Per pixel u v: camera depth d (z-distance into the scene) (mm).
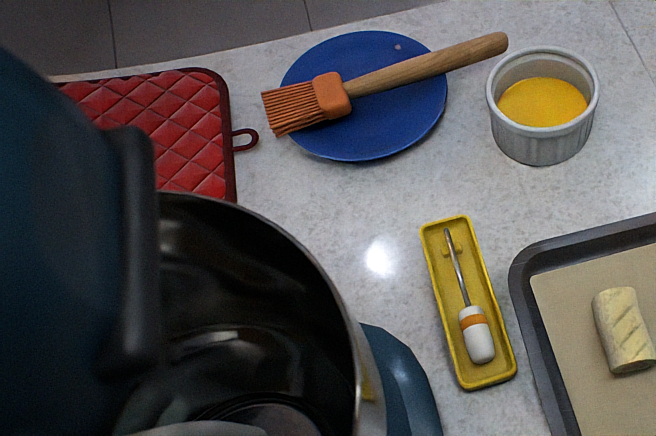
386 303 411
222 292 302
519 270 397
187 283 294
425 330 400
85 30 1901
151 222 120
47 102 111
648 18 527
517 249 426
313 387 324
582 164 458
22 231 94
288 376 329
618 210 436
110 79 510
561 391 371
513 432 364
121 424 313
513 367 370
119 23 1916
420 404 345
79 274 101
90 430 109
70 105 121
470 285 409
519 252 404
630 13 532
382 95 495
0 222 92
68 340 98
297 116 458
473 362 383
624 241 416
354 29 543
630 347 354
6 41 1873
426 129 459
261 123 496
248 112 502
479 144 474
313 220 448
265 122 496
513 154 455
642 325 365
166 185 456
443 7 551
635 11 533
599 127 474
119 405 118
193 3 1955
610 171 453
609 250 417
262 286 295
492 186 453
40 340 94
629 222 410
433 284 402
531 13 540
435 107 472
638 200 439
